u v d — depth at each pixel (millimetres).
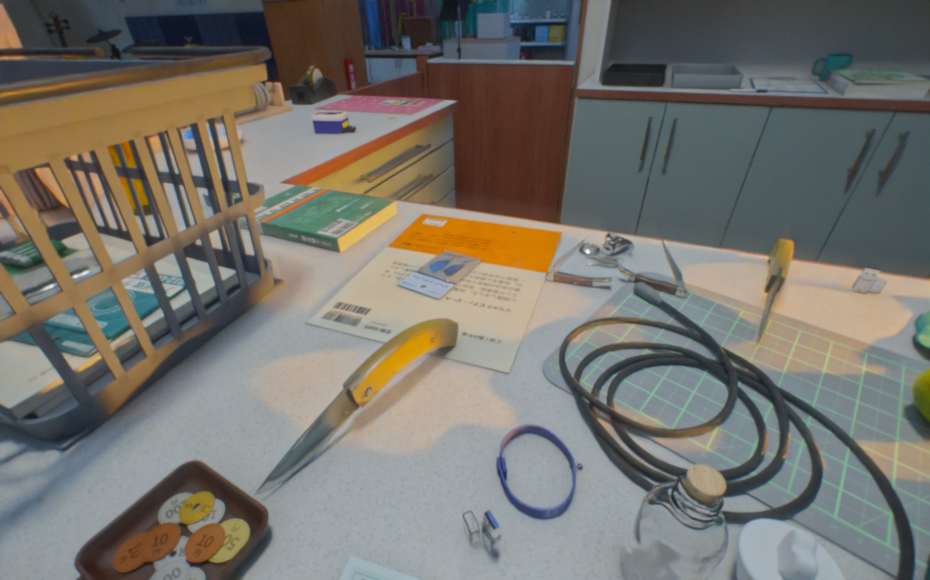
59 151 270
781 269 430
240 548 260
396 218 674
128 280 478
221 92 367
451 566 253
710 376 370
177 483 294
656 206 1867
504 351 405
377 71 7216
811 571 203
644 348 402
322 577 250
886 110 1404
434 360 401
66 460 323
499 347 410
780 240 476
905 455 301
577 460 309
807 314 441
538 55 6499
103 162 296
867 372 368
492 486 294
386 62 7066
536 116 2270
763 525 237
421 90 2401
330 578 250
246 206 431
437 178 1488
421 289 494
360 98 1572
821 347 395
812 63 1732
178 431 342
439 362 398
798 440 314
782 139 1559
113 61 467
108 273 321
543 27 6015
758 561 222
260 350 421
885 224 1567
